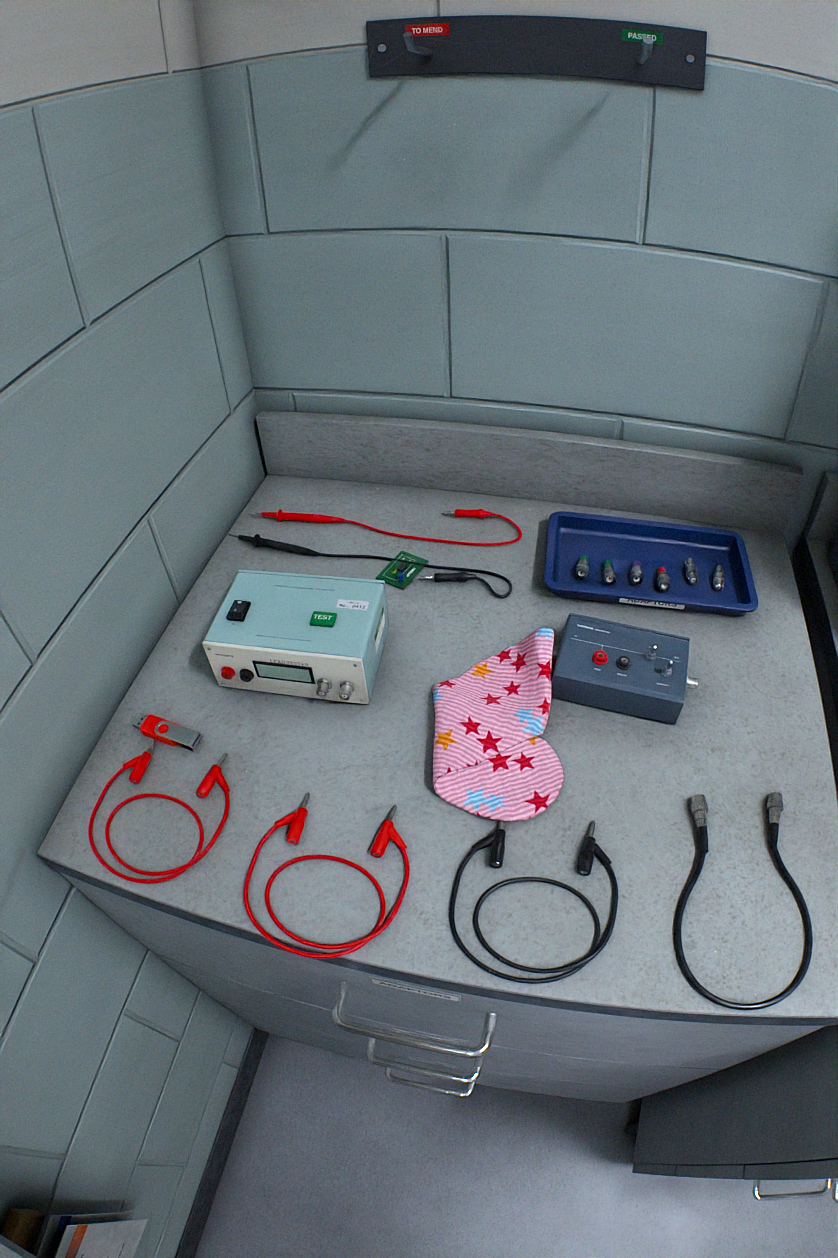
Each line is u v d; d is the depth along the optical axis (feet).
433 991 1.523
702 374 2.207
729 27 1.359
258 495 2.810
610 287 2.081
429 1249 2.686
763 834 1.603
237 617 1.968
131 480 1.993
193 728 1.959
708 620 2.175
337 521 2.624
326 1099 3.413
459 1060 2.508
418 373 2.498
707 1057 1.714
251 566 2.480
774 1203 2.602
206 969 2.201
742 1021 1.301
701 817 1.623
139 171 1.666
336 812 1.747
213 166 2.035
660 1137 2.506
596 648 1.961
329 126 1.881
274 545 2.516
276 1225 2.790
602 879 1.566
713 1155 1.848
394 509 2.686
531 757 1.825
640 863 1.587
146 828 1.714
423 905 1.549
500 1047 2.039
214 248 2.185
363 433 2.657
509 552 2.467
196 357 2.234
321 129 1.893
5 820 1.551
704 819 1.622
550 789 1.742
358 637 1.905
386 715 1.972
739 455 2.385
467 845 1.662
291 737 1.927
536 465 2.572
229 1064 3.154
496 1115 3.304
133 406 1.933
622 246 1.968
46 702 1.710
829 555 2.355
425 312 2.313
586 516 2.487
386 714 1.975
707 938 1.420
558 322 2.220
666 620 2.186
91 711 1.926
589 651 1.955
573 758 1.831
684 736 1.854
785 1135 1.417
